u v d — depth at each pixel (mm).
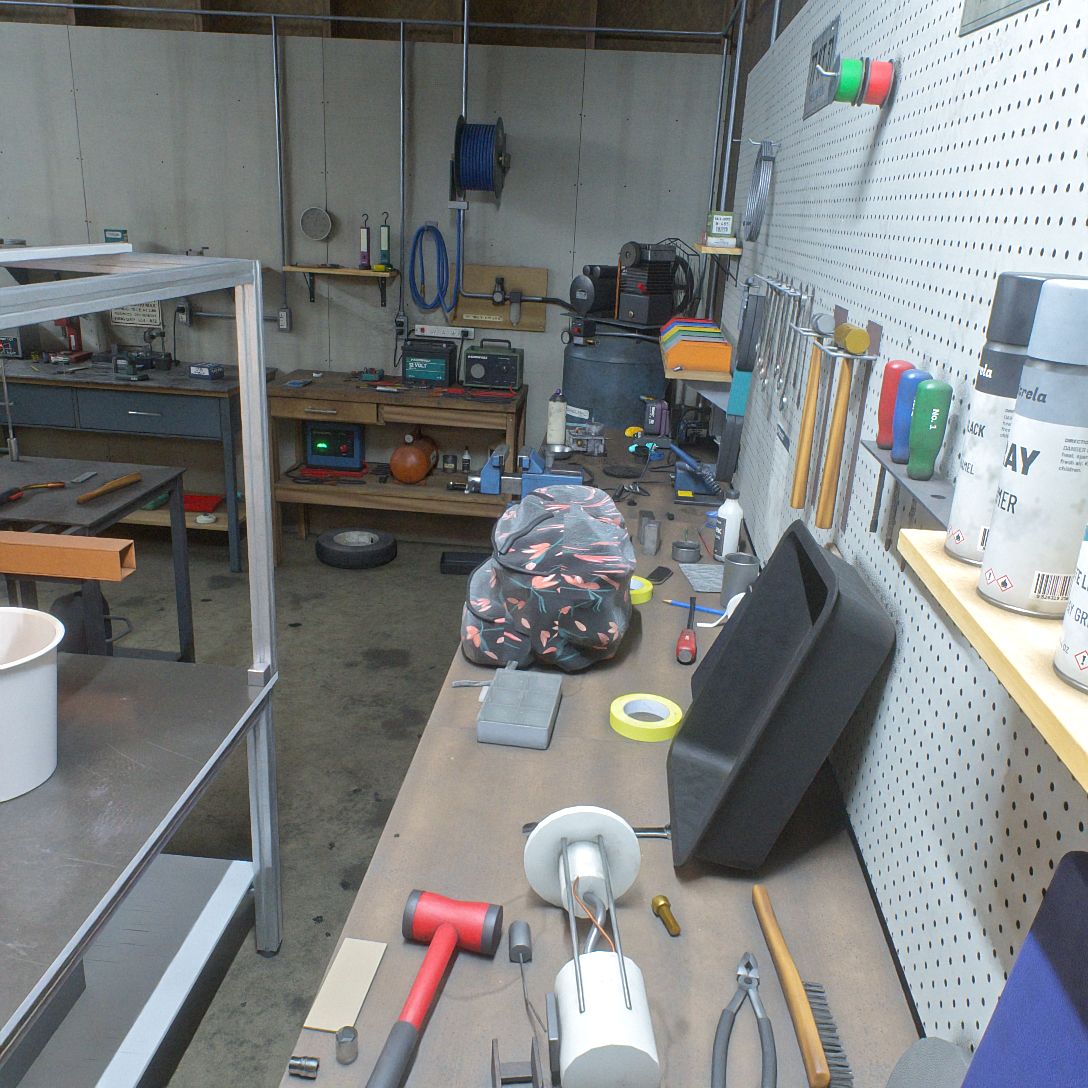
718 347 2893
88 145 4795
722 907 1216
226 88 4654
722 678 1479
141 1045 1836
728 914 1204
